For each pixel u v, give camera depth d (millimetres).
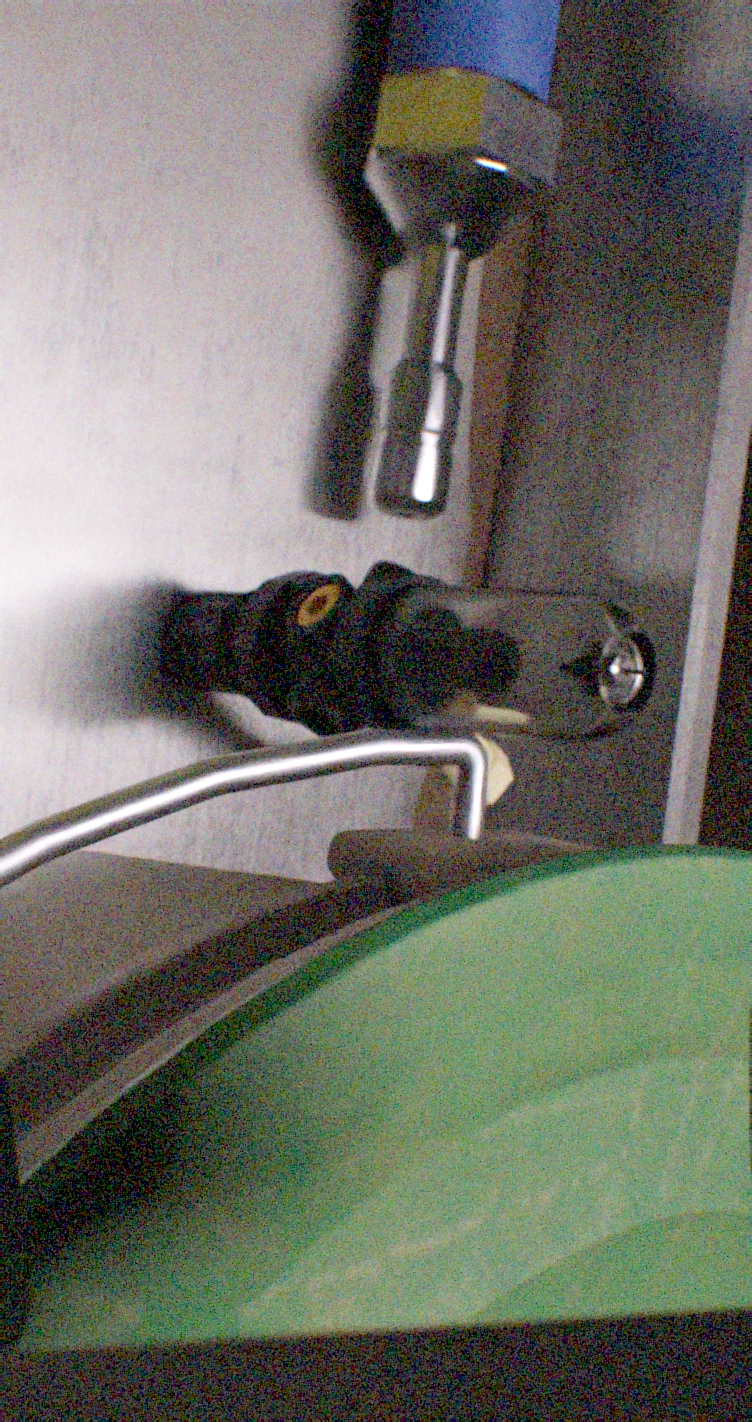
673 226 419
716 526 401
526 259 465
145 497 384
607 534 427
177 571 392
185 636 382
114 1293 117
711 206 409
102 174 368
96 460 374
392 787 450
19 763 367
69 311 365
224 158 391
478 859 167
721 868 166
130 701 386
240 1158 124
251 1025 125
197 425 393
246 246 398
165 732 394
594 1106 158
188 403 390
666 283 419
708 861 165
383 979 134
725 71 410
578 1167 157
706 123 414
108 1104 119
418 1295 143
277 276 406
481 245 405
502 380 464
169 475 388
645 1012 159
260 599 354
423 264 404
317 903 169
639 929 158
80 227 365
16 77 351
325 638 332
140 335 379
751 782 2045
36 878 236
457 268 404
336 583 337
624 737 415
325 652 334
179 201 383
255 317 402
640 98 434
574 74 456
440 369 401
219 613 374
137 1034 153
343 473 427
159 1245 120
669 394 414
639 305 426
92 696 379
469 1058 142
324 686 333
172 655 388
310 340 415
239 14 390
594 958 153
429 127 386
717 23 414
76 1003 153
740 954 170
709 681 404
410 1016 136
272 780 171
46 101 356
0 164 350
